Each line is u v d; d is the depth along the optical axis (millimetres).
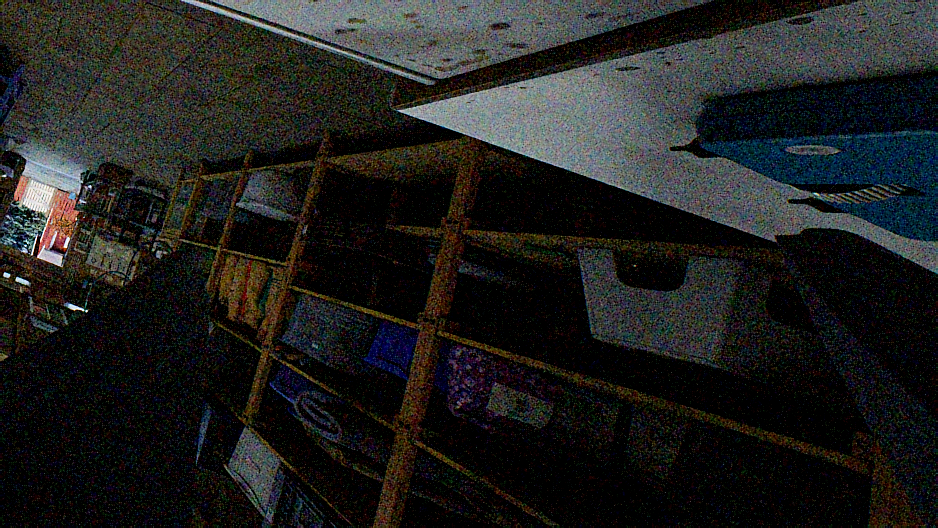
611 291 1087
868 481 744
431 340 1410
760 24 76
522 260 1492
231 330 2535
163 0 1701
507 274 1534
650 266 1107
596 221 1455
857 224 118
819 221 123
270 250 3303
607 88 104
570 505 1240
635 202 1450
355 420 1527
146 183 6486
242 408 2333
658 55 90
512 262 1519
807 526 756
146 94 2797
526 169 1577
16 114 5028
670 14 88
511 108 125
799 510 767
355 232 1804
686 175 125
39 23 2341
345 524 1489
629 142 120
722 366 904
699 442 891
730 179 120
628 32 94
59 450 57
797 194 116
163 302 73
